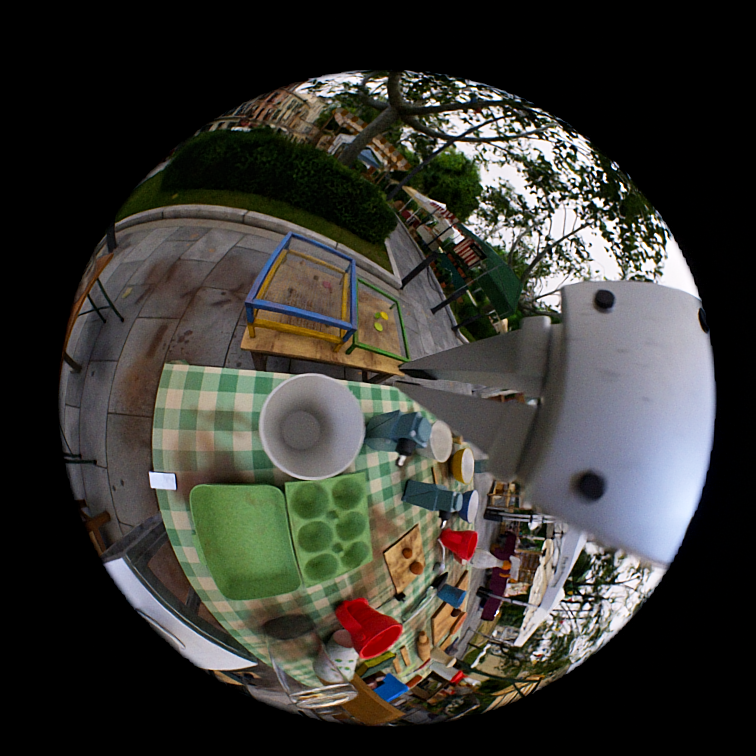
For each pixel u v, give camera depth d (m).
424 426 0.168
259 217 0.554
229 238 0.470
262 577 0.073
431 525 0.291
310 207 0.918
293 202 0.750
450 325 3.353
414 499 0.234
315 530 0.144
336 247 1.177
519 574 1.741
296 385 0.103
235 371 0.132
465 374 0.073
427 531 0.277
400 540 0.220
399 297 1.934
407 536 0.232
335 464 0.107
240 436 0.124
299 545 0.107
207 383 0.105
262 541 0.098
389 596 0.160
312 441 0.178
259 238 0.669
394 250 2.616
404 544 0.221
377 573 0.171
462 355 0.072
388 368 0.700
